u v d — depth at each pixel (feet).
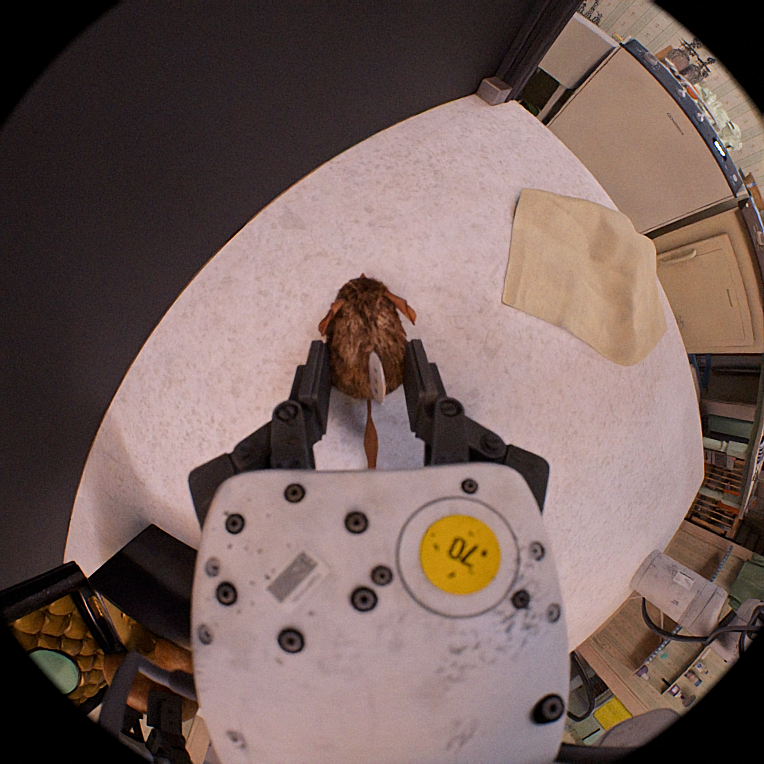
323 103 0.359
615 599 0.783
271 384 0.566
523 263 0.619
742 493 1.144
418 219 0.590
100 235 0.223
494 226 0.612
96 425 0.483
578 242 0.622
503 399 0.626
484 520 0.185
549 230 0.611
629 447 0.699
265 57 0.183
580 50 0.933
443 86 0.491
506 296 0.614
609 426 0.678
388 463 0.600
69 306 0.237
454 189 0.597
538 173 0.626
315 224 0.564
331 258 0.571
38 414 0.237
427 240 0.593
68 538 0.455
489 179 0.608
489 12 0.200
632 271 0.554
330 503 0.196
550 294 0.627
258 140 0.348
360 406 0.589
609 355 0.660
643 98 0.834
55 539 0.361
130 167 0.188
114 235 0.251
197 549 0.549
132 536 0.517
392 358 0.446
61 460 0.358
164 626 0.257
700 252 1.554
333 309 0.399
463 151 0.597
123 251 0.292
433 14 0.200
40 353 0.205
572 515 0.675
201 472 0.249
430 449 0.351
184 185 0.308
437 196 0.593
